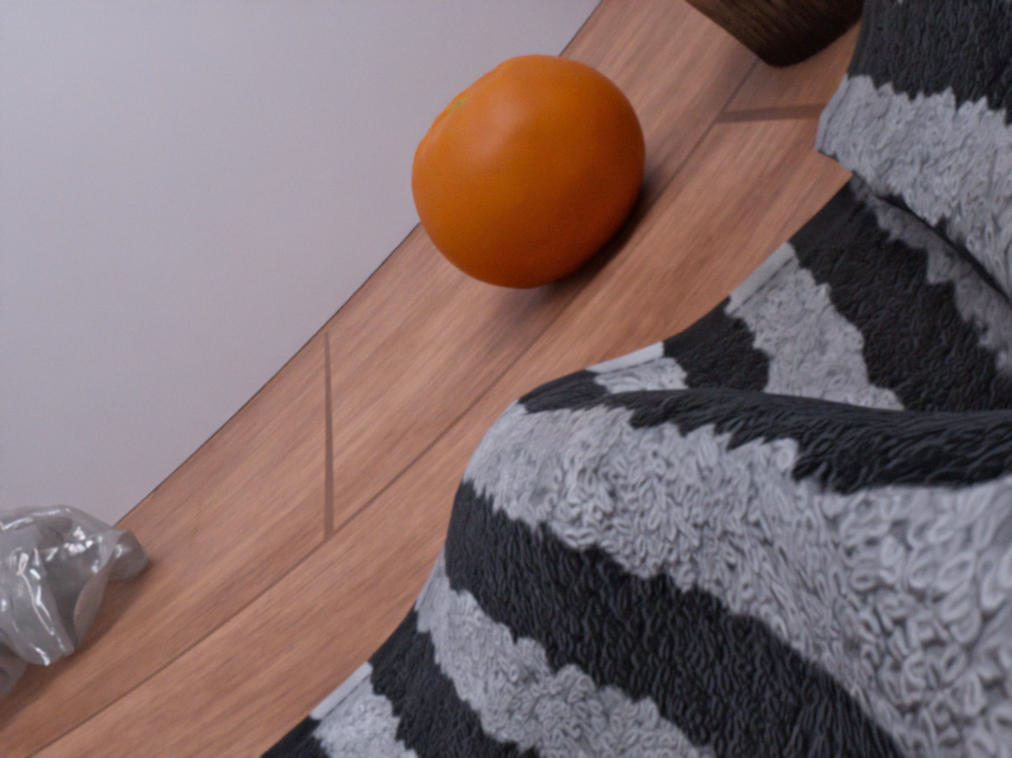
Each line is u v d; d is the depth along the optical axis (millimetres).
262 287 439
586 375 109
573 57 349
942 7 53
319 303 429
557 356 150
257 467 304
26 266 485
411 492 164
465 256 178
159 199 458
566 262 164
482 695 72
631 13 296
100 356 470
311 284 430
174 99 454
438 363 217
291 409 337
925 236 60
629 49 263
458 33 402
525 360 164
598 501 57
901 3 65
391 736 89
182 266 454
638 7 291
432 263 318
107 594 328
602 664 53
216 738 137
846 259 75
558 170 156
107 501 470
